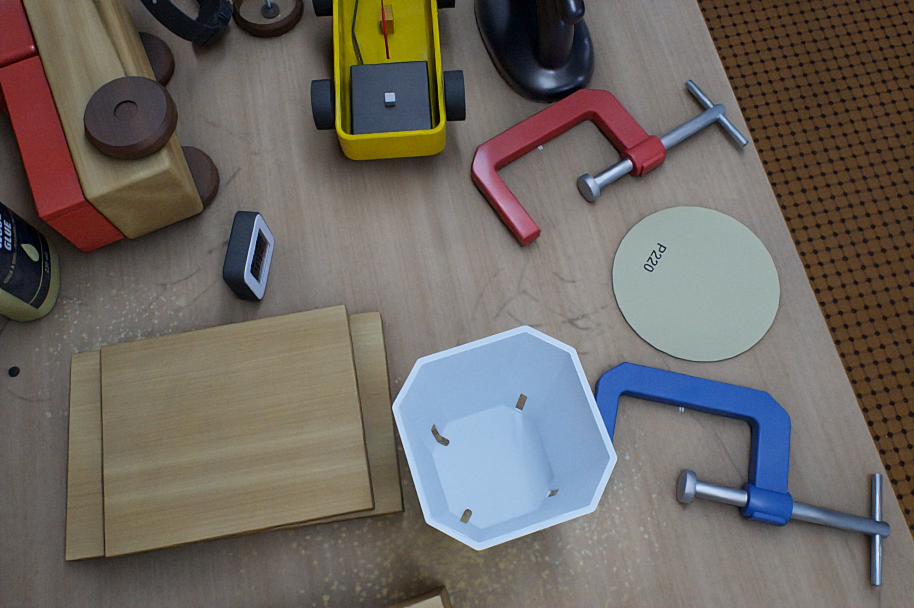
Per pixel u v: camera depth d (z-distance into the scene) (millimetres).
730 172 576
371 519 492
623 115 575
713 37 1697
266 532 486
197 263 554
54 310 543
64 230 499
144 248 559
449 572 481
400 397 372
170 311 542
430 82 571
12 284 491
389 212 567
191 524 460
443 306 541
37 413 518
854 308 1479
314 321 503
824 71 1664
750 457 504
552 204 568
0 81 511
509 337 383
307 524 474
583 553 484
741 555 483
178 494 466
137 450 475
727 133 588
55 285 539
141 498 465
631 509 493
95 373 507
